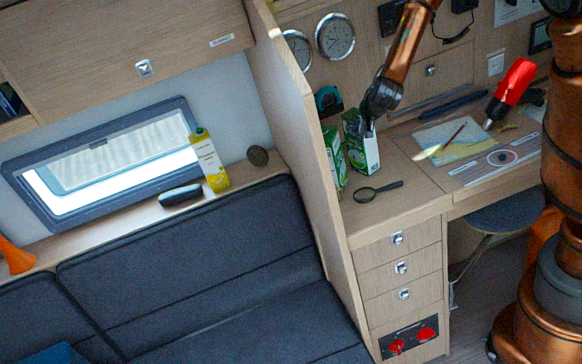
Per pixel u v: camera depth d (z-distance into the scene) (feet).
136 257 5.160
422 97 5.520
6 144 4.792
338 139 4.736
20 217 5.331
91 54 3.752
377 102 3.938
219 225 5.240
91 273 5.112
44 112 3.914
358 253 4.754
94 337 5.688
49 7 3.472
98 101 3.992
